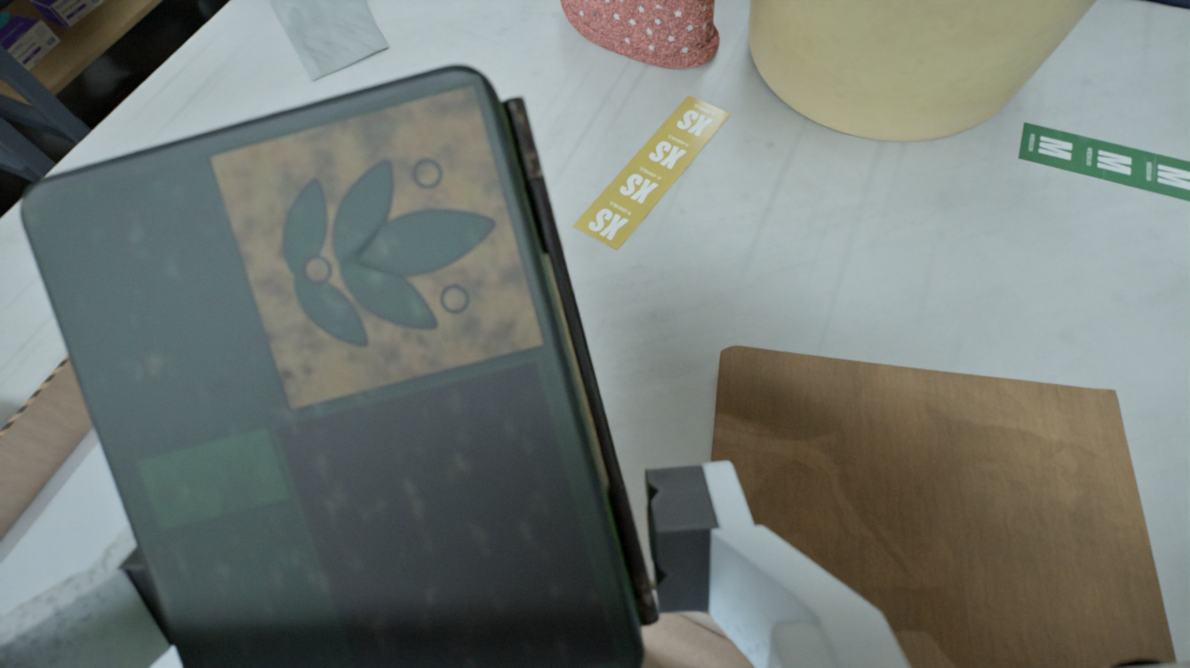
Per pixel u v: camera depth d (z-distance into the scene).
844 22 0.309
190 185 0.076
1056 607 0.249
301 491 0.081
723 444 0.289
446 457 0.081
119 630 0.090
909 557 0.261
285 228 0.077
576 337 0.087
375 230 0.077
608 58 0.419
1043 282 0.319
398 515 0.081
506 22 0.444
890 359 0.305
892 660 0.067
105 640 0.089
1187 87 0.375
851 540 0.266
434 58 0.431
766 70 0.385
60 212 0.077
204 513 0.081
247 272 0.078
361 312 0.078
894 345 0.308
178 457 0.080
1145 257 0.322
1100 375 0.294
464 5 0.456
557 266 0.086
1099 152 0.355
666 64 0.407
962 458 0.279
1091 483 0.270
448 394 0.080
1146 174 0.346
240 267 0.078
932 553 0.262
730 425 0.293
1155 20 0.404
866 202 0.350
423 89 0.075
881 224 0.342
